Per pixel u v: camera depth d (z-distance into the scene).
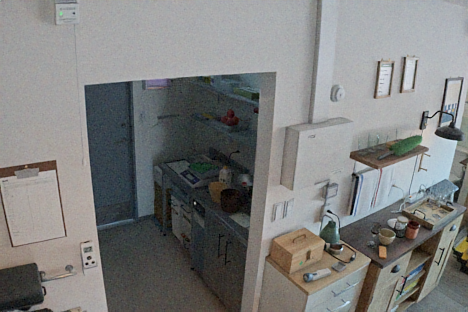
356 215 2.344
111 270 3.161
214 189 2.830
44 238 1.329
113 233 3.760
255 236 1.981
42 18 1.131
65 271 1.421
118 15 1.248
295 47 1.669
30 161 1.240
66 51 1.199
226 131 2.980
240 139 2.790
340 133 1.843
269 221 1.915
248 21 1.508
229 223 2.461
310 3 1.643
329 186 2.040
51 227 1.332
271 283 1.957
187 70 1.437
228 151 3.451
